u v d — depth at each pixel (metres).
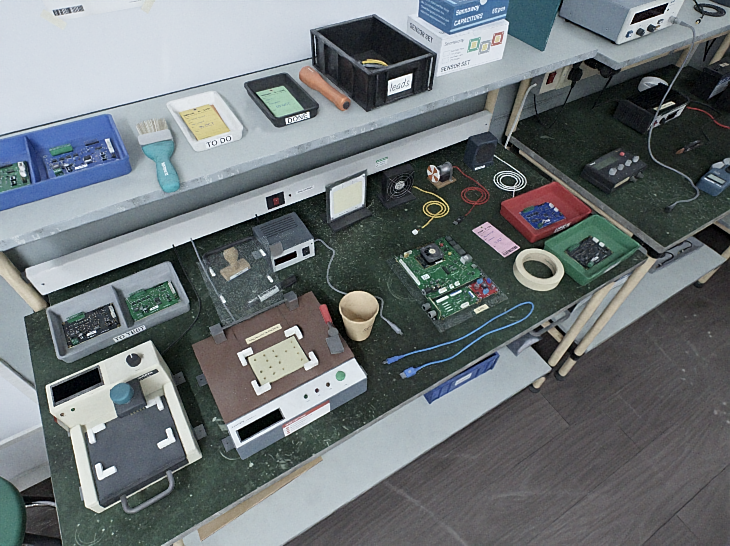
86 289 1.001
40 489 1.431
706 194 1.264
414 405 1.419
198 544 1.166
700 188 1.274
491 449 1.547
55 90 0.760
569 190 1.332
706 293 2.003
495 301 1.010
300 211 1.177
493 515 1.418
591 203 1.283
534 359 1.533
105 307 0.964
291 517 1.211
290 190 1.080
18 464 1.350
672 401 1.676
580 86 1.566
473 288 1.012
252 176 1.091
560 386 1.702
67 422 0.750
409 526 1.393
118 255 0.950
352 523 1.394
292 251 1.028
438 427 1.376
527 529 1.396
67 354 0.866
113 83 0.798
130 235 0.951
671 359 1.788
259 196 1.043
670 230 1.169
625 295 1.311
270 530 1.191
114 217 0.973
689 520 1.424
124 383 0.720
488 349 0.932
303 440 0.805
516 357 1.536
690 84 1.657
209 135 0.754
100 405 0.765
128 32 0.759
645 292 1.742
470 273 1.040
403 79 0.820
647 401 1.673
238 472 0.768
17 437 1.253
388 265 1.069
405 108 0.837
